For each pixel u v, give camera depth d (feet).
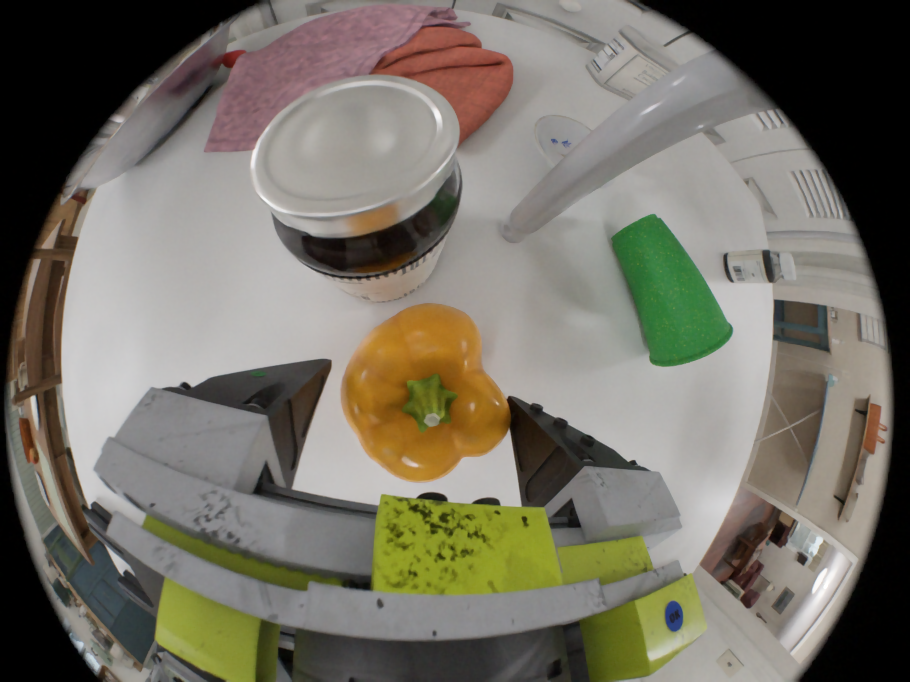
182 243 0.414
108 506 0.505
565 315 0.619
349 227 0.190
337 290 0.534
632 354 0.673
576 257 0.587
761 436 5.213
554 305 0.610
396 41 0.275
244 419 0.169
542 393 0.658
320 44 0.221
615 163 0.197
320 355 0.562
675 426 0.770
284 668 0.641
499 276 0.577
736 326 0.737
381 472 0.646
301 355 0.555
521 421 0.386
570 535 0.217
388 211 0.182
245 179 0.410
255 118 0.325
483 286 0.578
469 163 0.496
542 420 0.362
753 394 0.864
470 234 0.544
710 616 1.372
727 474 0.951
